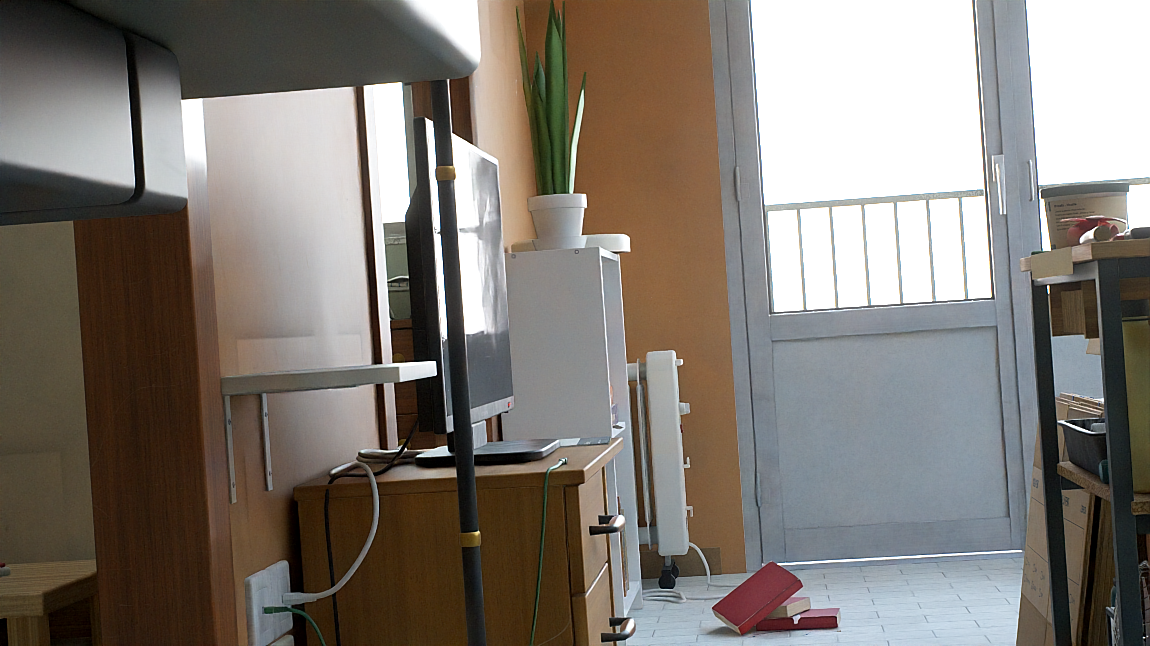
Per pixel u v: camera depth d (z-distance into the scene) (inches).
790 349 210.22
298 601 91.82
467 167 105.81
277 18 8.76
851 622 171.17
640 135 209.66
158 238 80.72
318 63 10.24
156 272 80.74
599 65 210.01
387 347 120.64
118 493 80.95
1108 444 95.64
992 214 207.72
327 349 106.38
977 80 208.28
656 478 200.58
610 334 187.75
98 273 80.96
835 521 209.91
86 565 90.46
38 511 94.17
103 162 8.20
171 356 80.71
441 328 93.97
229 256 88.14
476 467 99.48
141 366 80.82
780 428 210.38
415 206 97.59
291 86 11.06
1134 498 96.45
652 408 200.57
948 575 196.73
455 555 93.95
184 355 80.66
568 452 106.61
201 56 9.73
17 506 94.26
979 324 207.93
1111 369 95.25
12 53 7.27
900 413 209.21
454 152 101.62
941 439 208.84
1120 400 95.22
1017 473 207.68
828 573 204.26
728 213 210.25
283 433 95.67
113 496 80.97
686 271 209.32
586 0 210.09
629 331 209.92
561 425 166.70
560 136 169.15
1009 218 207.26
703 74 209.01
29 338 94.15
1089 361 207.38
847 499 209.78
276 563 92.39
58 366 94.03
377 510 92.82
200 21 8.70
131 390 80.87
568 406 166.63
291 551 95.69
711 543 209.28
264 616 88.69
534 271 166.81
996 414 208.30
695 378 209.31
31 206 8.43
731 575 207.83
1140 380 98.42
